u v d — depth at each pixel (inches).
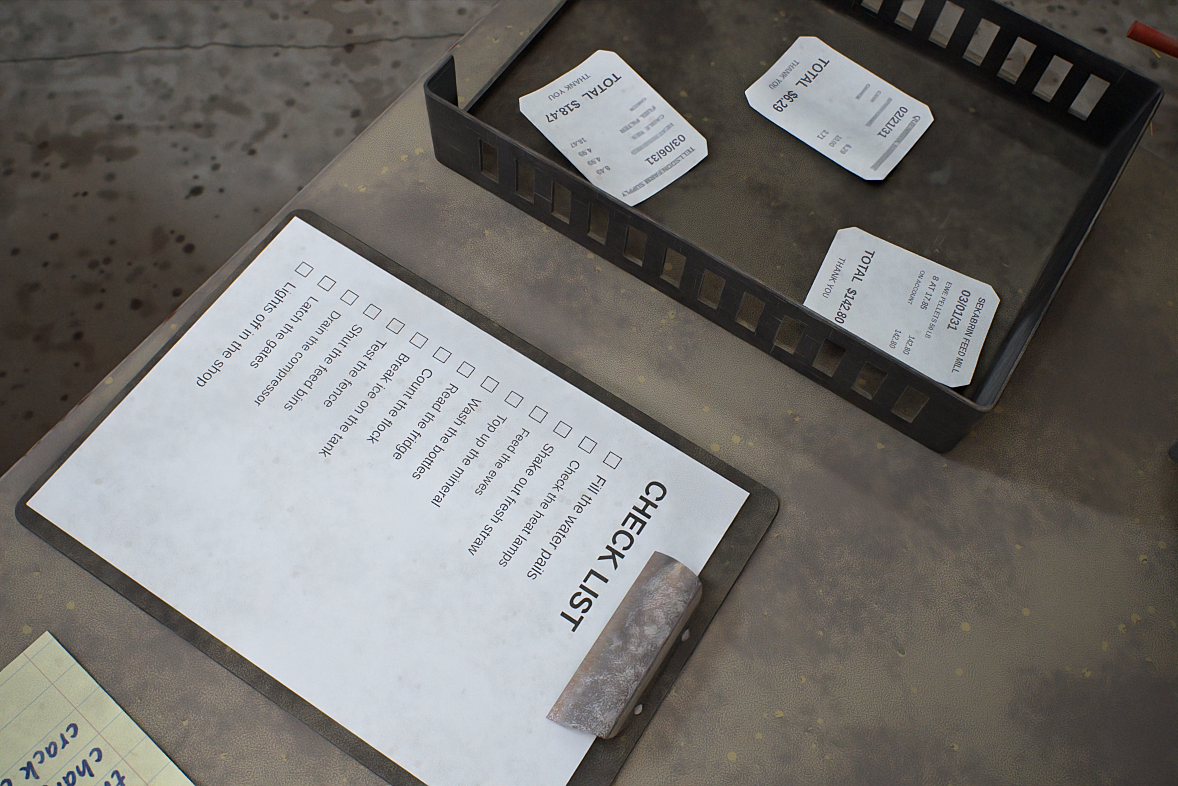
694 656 23.84
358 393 25.57
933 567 25.02
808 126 29.38
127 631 23.22
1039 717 23.82
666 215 28.16
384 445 25.10
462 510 24.61
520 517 24.64
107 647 23.06
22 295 57.03
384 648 23.27
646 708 23.20
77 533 23.80
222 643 23.13
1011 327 27.43
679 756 22.98
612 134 29.05
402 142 28.70
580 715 22.58
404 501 24.60
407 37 65.55
